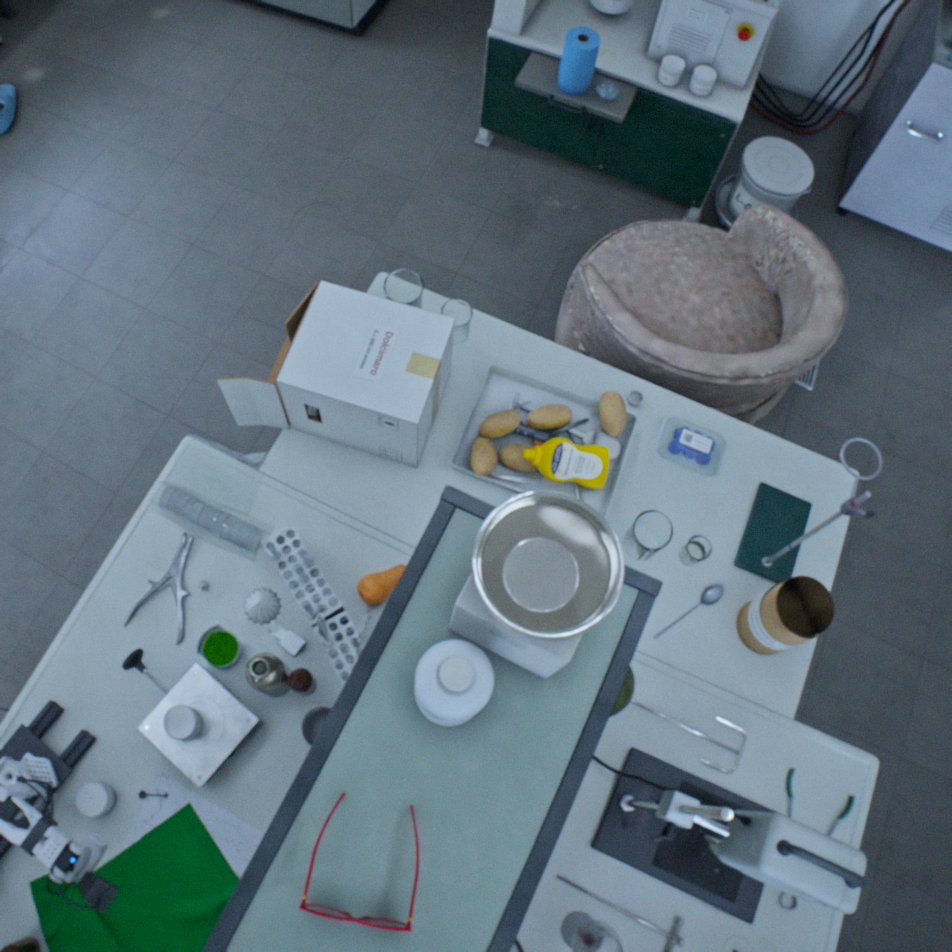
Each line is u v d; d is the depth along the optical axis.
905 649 2.441
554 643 0.949
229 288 3.190
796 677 1.610
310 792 1.029
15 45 3.946
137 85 3.759
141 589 1.748
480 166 3.453
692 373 2.200
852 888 1.017
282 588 1.745
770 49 3.539
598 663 1.101
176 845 1.489
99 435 2.901
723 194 3.244
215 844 1.490
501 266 3.205
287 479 1.866
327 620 1.660
